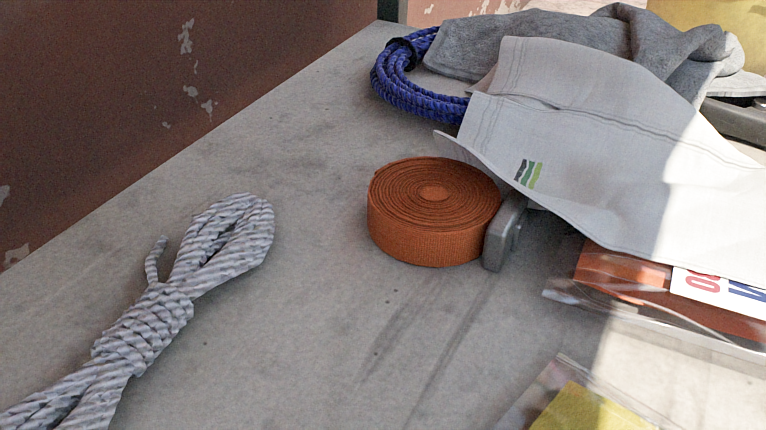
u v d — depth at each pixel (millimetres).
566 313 329
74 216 443
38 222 417
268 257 357
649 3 1163
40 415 251
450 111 457
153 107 481
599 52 461
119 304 325
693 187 374
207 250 344
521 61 489
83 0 398
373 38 616
